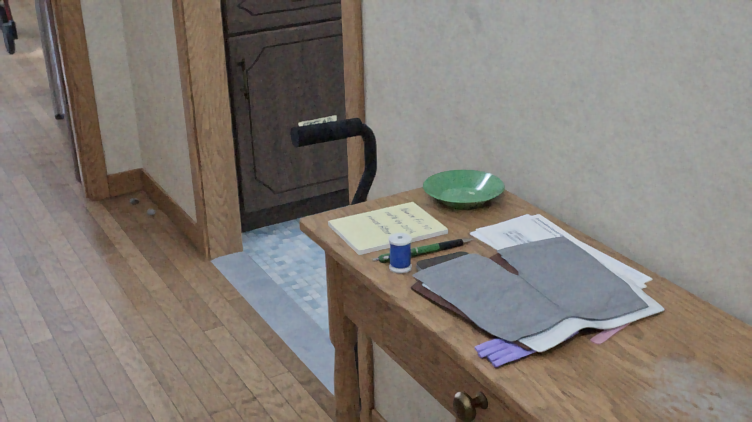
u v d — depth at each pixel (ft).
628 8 3.711
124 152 10.796
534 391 3.123
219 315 8.466
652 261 3.923
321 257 9.413
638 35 3.698
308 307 8.550
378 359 6.510
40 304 8.720
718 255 3.600
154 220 10.287
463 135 4.941
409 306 3.633
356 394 4.667
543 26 4.181
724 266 3.587
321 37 9.285
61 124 13.173
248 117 9.189
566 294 3.616
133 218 10.346
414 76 5.233
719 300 3.649
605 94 3.937
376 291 3.823
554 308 3.510
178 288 8.925
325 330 8.195
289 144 9.520
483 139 4.790
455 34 4.791
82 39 10.073
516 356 3.265
